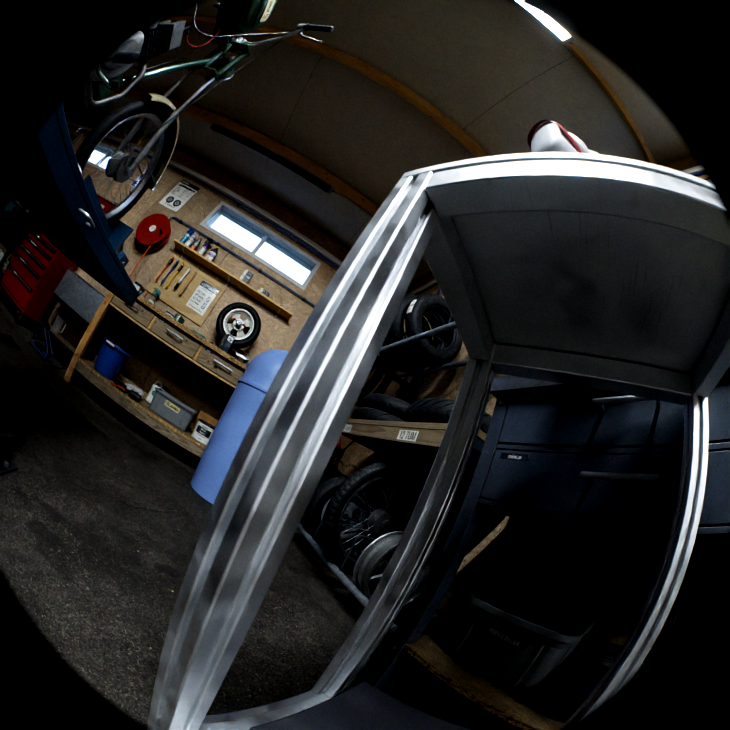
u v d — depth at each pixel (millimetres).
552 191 157
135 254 2119
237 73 1276
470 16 476
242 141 1900
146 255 2179
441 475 391
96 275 767
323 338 176
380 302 204
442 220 258
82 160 343
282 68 1235
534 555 740
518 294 327
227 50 446
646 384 256
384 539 974
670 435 245
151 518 802
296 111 1672
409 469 1245
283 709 186
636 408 332
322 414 178
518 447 550
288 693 320
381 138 1746
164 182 2236
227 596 124
